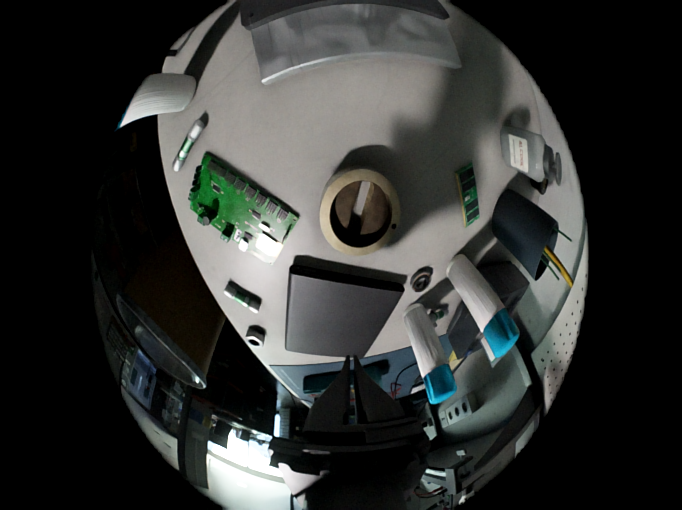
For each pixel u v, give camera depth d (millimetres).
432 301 242
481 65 70
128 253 704
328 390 93
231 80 87
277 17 50
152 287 349
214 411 1298
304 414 3391
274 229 164
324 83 104
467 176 144
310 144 131
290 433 2896
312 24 62
